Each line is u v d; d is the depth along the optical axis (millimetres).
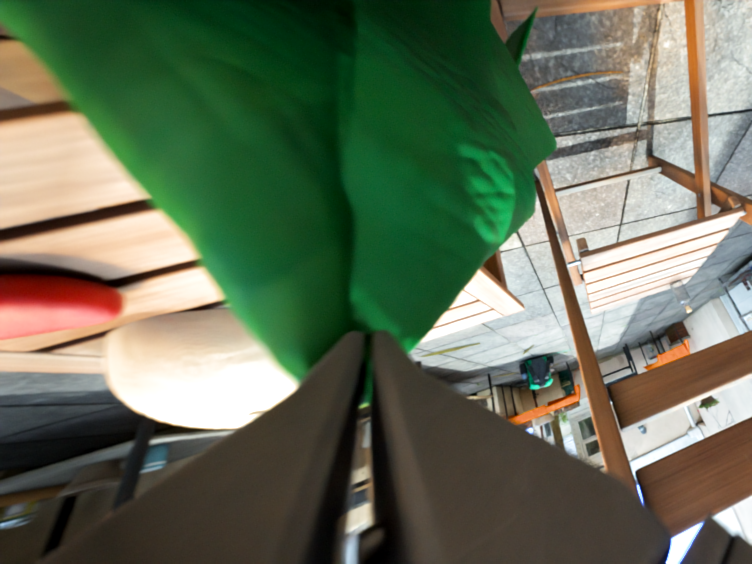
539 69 518
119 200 162
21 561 1154
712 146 897
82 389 883
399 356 51
